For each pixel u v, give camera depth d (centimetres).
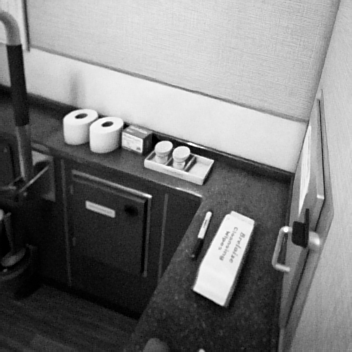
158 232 89.9
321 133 52.2
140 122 100.5
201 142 97.8
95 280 103.2
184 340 48.9
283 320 42.7
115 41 93.4
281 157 93.4
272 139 92.1
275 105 88.8
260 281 61.3
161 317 51.3
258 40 83.9
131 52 93.4
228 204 79.9
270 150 93.4
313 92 85.2
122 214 87.8
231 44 85.9
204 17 85.1
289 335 39.0
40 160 90.1
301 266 39.0
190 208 84.5
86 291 106.2
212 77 90.2
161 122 98.7
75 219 92.7
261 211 80.0
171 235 89.2
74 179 87.8
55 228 99.2
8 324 97.3
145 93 96.6
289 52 83.1
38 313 101.8
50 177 91.4
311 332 28.8
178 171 84.9
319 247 32.8
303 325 33.1
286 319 42.5
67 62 99.2
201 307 54.2
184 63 90.8
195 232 69.3
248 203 81.9
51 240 101.6
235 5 82.3
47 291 108.7
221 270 57.6
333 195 32.8
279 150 92.8
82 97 102.3
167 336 48.9
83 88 101.1
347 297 21.0
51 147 86.8
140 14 88.9
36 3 95.1
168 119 97.8
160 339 48.3
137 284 99.3
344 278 22.6
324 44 80.5
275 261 45.1
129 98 98.5
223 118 93.5
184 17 86.4
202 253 64.6
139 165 87.3
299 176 63.8
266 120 90.6
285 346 40.2
